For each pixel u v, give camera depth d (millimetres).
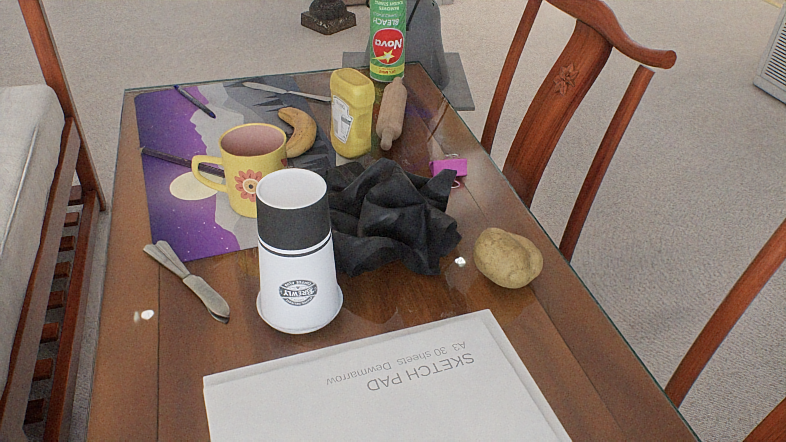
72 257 1620
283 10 3047
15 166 1192
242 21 2924
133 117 1084
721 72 2593
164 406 629
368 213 767
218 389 618
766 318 1502
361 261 728
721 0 3297
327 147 1007
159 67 2518
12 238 1053
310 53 2656
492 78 2503
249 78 1207
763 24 3035
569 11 1007
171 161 958
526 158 1088
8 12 2951
